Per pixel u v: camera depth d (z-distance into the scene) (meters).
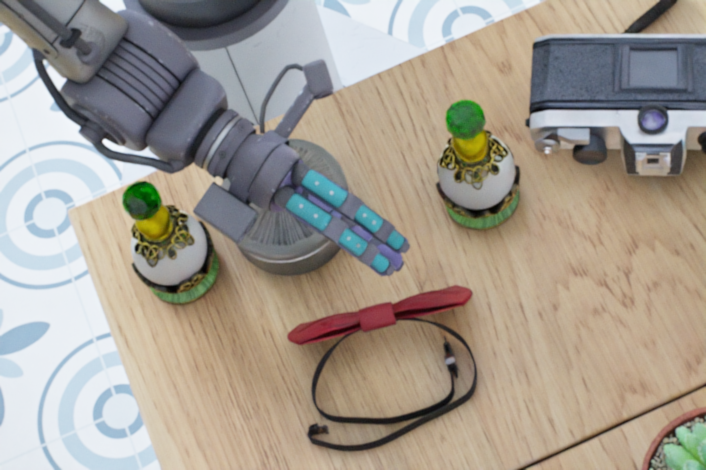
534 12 1.222
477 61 1.213
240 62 1.468
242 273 1.173
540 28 1.216
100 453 1.949
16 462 1.960
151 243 1.121
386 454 1.103
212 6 1.407
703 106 1.110
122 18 0.985
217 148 0.990
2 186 2.116
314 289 1.159
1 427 1.981
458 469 1.092
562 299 1.129
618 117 1.118
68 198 2.094
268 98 1.006
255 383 1.138
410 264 1.156
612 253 1.137
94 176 2.101
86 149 2.119
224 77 1.484
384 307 1.108
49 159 2.121
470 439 1.099
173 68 0.992
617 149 1.168
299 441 1.116
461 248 1.155
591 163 1.141
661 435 0.999
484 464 1.090
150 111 0.991
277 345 1.147
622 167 1.161
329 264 1.165
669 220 1.140
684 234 1.134
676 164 1.122
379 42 1.810
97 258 1.195
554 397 1.102
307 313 1.153
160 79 0.989
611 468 1.076
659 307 1.116
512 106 1.194
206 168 0.999
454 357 1.110
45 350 2.013
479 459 1.092
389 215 1.174
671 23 1.202
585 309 1.123
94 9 0.968
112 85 0.984
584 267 1.136
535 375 1.110
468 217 1.138
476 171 1.107
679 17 1.203
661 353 1.103
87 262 1.195
